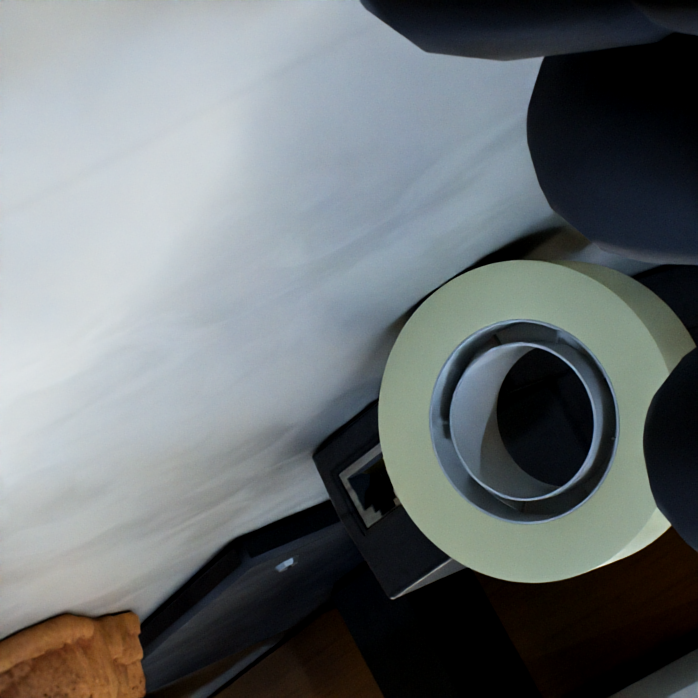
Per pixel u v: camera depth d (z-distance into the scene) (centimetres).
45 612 42.4
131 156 20.7
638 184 7.6
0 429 27.6
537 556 32.4
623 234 7.8
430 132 25.0
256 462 39.0
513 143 27.4
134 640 47.5
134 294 25.0
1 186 19.6
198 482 37.9
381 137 24.2
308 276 28.4
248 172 23.0
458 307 32.9
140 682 47.6
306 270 28.0
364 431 39.4
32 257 21.9
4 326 23.6
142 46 18.3
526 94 25.6
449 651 53.4
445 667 53.4
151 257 24.0
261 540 46.2
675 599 54.5
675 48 7.5
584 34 6.6
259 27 19.2
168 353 28.4
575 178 7.8
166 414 31.7
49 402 27.6
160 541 41.6
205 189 22.8
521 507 33.3
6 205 20.2
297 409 36.3
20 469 30.2
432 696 54.2
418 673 54.4
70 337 25.4
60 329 24.8
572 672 58.8
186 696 72.7
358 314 32.0
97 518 36.3
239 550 45.9
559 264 32.1
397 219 28.0
